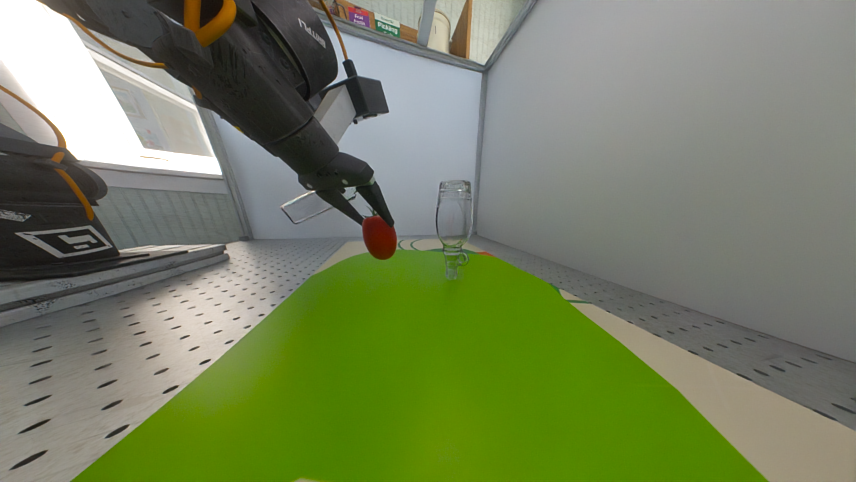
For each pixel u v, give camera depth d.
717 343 0.227
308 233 0.772
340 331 0.221
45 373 0.185
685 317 0.275
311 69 0.163
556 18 0.490
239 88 0.131
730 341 0.233
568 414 0.141
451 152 0.853
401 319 0.246
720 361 0.202
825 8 0.228
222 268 0.421
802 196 0.229
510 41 0.654
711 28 0.281
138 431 0.136
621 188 0.366
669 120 0.309
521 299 0.305
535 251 0.584
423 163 0.830
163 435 0.132
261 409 0.142
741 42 0.262
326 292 0.315
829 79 0.223
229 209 1.095
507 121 0.683
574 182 0.452
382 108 0.235
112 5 0.245
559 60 0.482
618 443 0.127
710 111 0.277
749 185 0.253
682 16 0.304
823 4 0.229
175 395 0.155
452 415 0.137
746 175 0.254
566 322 0.248
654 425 0.139
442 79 0.766
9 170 0.277
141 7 0.247
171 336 0.219
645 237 0.337
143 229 1.024
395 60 0.706
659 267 0.324
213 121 0.614
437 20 0.982
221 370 0.174
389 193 0.822
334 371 0.170
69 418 0.149
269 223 0.726
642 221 0.340
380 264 0.463
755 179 0.250
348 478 0.108
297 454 0.118
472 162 0.895
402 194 0.839
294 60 0.154
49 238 0.294
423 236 0.882
